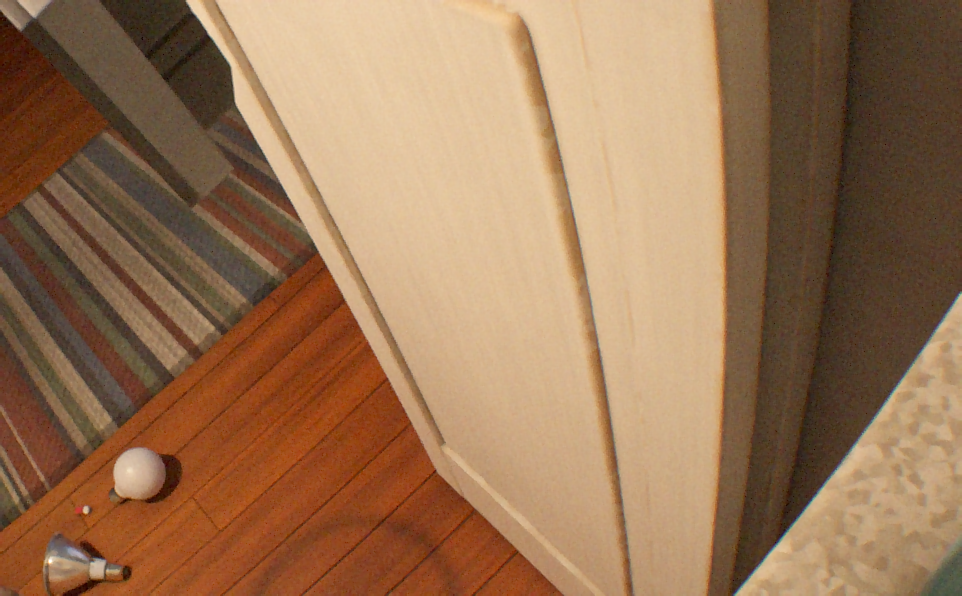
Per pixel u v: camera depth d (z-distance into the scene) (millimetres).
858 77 277
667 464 427
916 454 131
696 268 288
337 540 1154
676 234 286
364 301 807
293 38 497
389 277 685
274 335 1434
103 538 1339
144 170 1879
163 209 1766
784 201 308
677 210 276
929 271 302
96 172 1960
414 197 511
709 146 239
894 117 273
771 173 305
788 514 547
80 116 2155
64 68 76
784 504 517
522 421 632
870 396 387
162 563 1261
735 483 403
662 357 357
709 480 391
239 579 1187
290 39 502
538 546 883
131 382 1514
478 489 962
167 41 86
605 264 370
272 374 1386
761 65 225
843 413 418
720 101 222
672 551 508
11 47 2612
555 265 403
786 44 256
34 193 2028
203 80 93
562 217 367
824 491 138
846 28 253
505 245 441
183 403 1436
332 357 1351
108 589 1275
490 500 945
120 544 1317
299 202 754
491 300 516
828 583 127
